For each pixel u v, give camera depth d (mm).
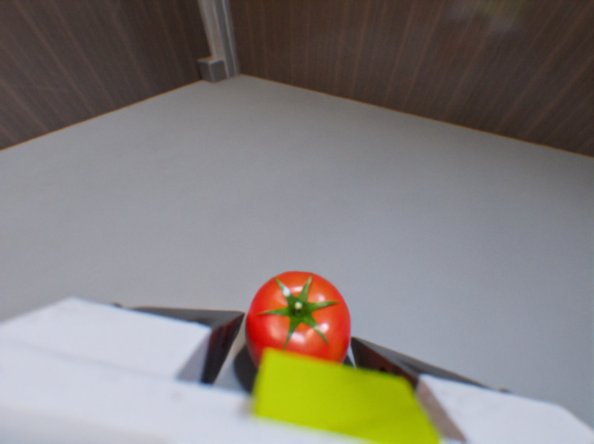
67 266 169
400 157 278
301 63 404
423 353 134
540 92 272
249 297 155
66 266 169
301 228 198
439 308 152
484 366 130
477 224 205
